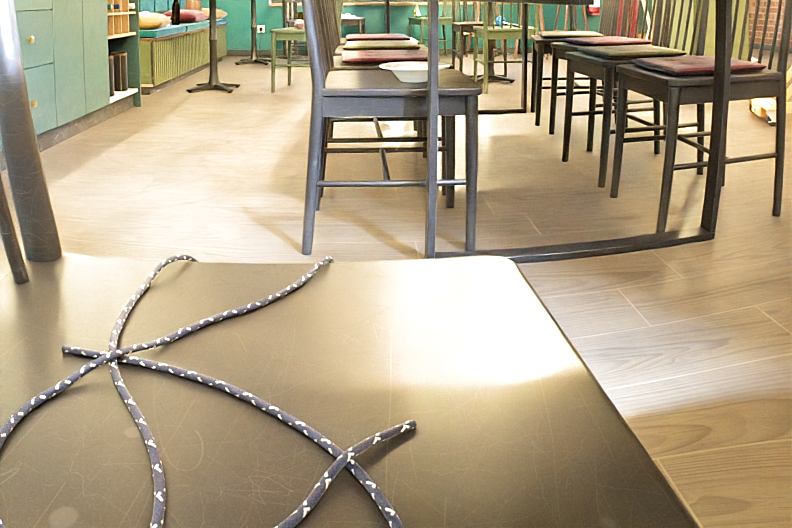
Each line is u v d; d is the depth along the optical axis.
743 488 0.617
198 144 2.920
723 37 1.485
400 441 0.275
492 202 2.016
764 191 1.793
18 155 0.491
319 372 0.348
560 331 0.380
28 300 0.414
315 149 1.610
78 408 0.288
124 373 0.333
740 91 1.564
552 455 0.249
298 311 0.432
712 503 0.602
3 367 0.317
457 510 0.218
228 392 0.321
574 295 1.285
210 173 2.422
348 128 3.306
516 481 0.233
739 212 1.645
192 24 5.526
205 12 6.528
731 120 2.967
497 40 7.443
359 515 0.218
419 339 0.387
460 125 3.318
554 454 0.249
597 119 3.298
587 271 1.407
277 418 0.297
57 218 1.806
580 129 3.073
